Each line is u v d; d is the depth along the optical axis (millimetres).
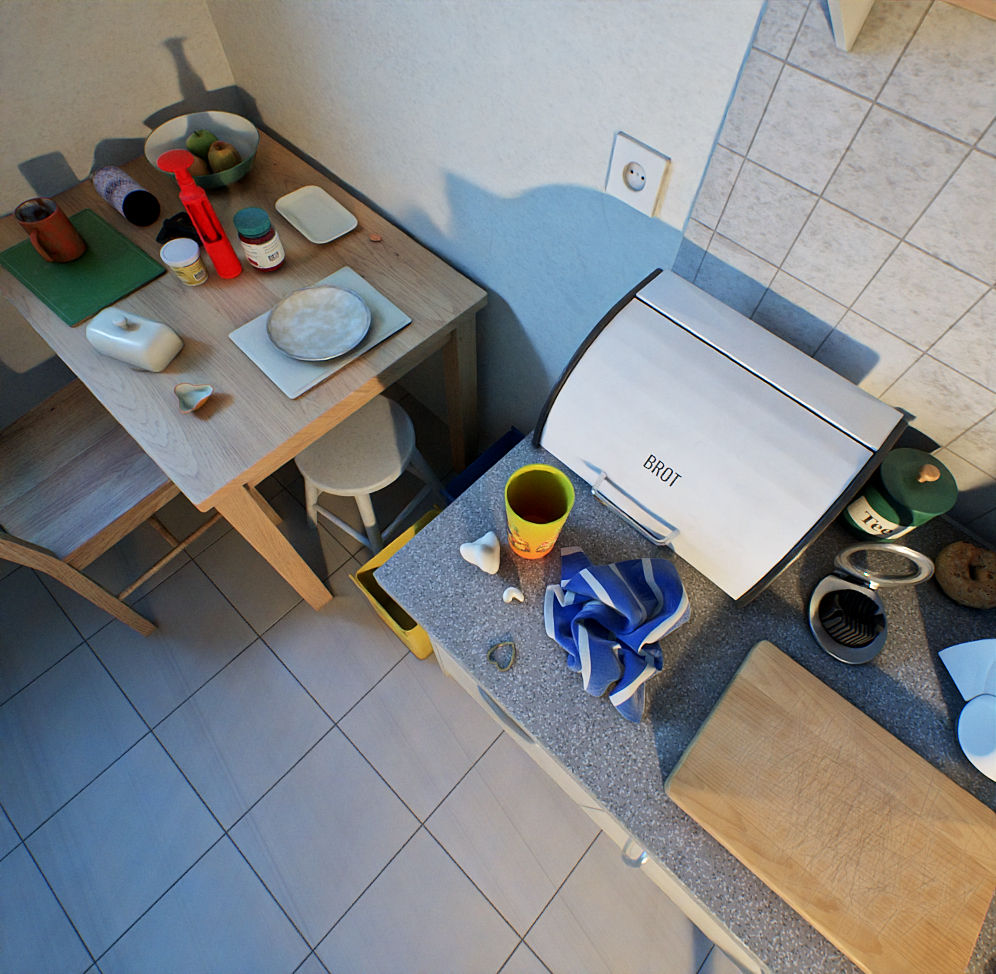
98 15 1147
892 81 529
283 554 1267
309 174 1340
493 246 1119
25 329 1410
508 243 1081
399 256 1223
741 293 787
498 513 768
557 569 734
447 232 1196
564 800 1411
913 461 705
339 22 1010
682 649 692
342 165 1313
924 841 589
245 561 1667
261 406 1026
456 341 1250
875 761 623
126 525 1272
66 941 1243
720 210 730
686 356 686
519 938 1278
